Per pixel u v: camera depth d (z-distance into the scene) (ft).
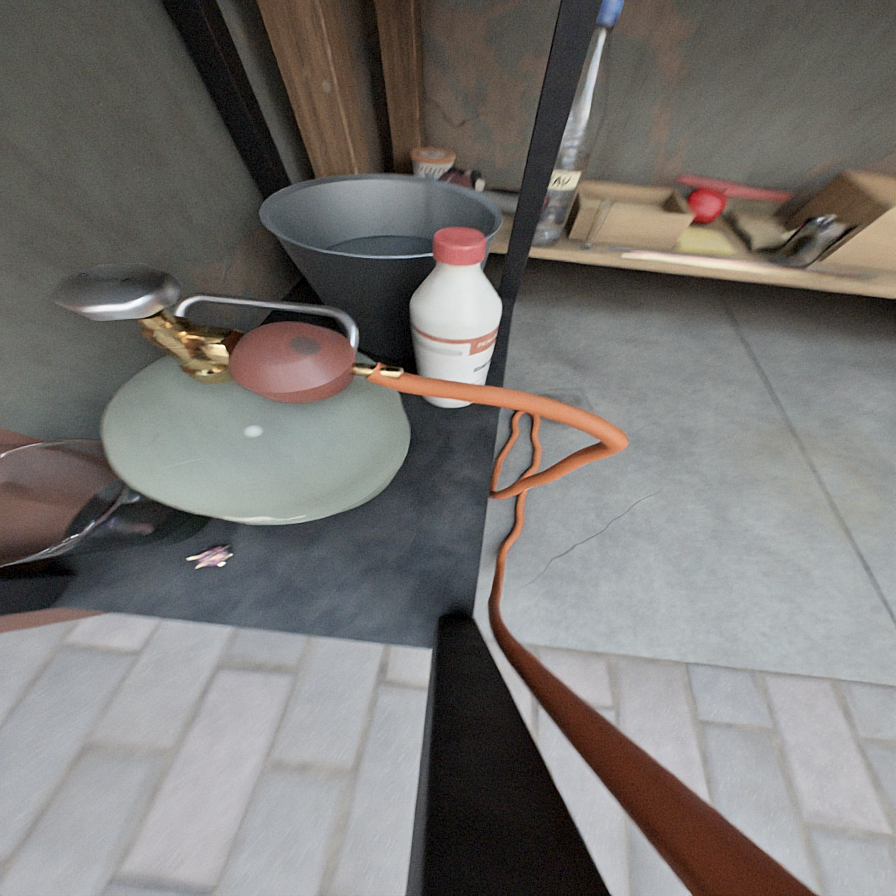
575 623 1.466
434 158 2.217
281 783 1.128
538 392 2.291
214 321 1.354
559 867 0.191
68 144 0.815
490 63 2.138
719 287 3.319
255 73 1.315
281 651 1.344
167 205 1.079
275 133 1.482
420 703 1.272
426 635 0.885
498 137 2.508
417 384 0.545
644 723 1.282
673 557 1.669
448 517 1.083
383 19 1.852
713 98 2.181
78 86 0.812
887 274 2.116
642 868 1.068
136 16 0.899
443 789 0.244
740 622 1.512
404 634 0.883
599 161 2.585
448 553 1.015
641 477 1.937
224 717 1.212
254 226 1.468
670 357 2.612
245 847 1.040
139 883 0.990
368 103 2.273
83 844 1.023
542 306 2.917
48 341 0.851
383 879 1.021
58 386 0.890
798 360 2.696
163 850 1.025
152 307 0.409
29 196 0.767
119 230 0.959
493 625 0.807
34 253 0.794
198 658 1.312
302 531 1.026
